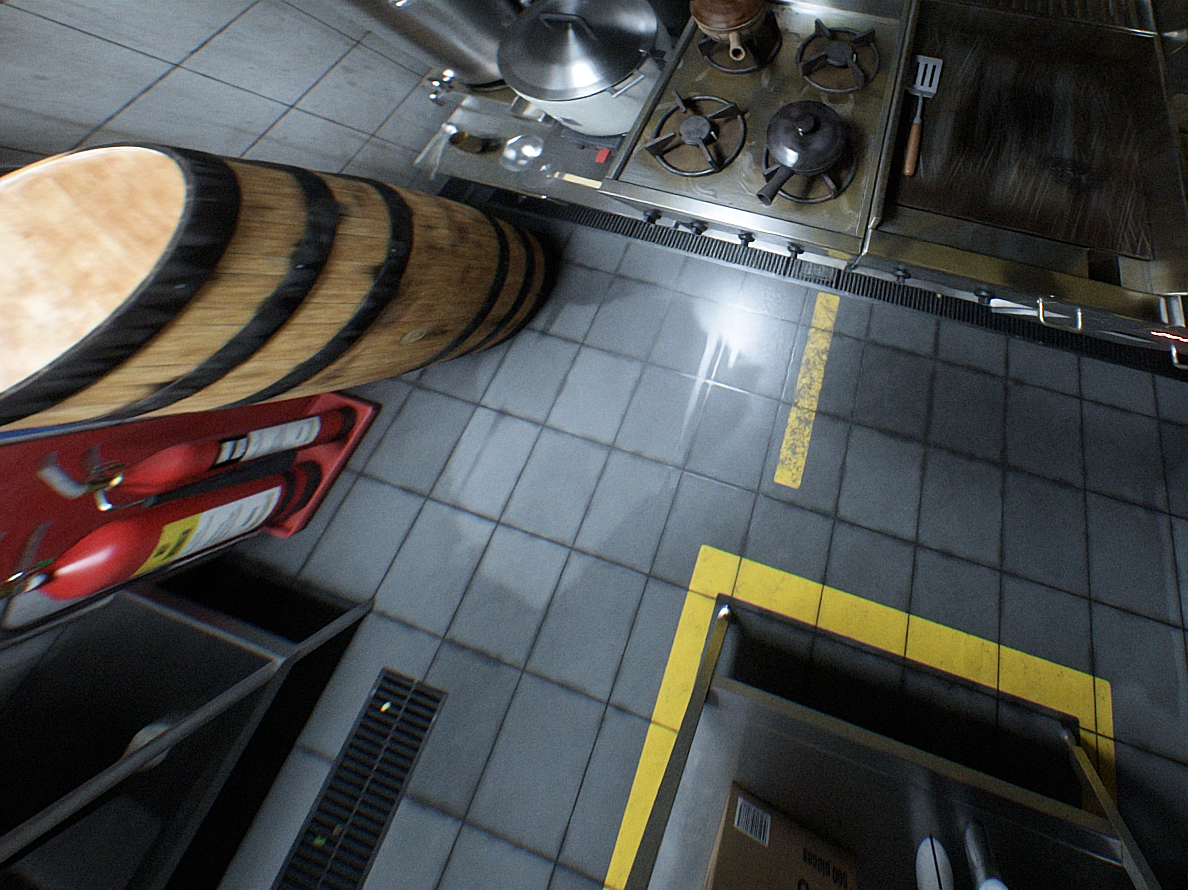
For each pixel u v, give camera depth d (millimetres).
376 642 1016
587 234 1503
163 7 841
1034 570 1077
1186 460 1187
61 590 783
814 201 732
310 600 1051
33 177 660
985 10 782
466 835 881
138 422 917
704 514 1131
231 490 1004
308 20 1054
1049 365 1302
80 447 849
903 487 1158
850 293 1405
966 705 967
